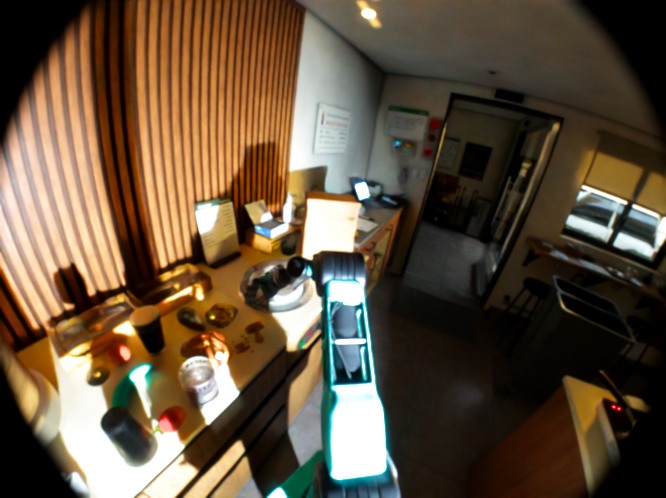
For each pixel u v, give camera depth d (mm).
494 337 2222
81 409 462
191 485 584
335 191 2222
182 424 493
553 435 696
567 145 1747
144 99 681
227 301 939
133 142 705
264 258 1269
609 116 1449
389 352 1932
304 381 1239
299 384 1182
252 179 1280
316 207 1116
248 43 930
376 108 2397
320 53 1360
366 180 2784
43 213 527
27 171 466
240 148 1134
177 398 568
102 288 755
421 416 1462
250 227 1416
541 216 2052
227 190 1156
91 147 595
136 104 674
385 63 1942
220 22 792
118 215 742
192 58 762
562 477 548
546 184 1943
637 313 1801
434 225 5101
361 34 1385
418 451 1256
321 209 1124
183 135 860
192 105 842
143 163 763
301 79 1314
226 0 753
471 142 4504
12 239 465
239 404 710
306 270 726
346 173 2299
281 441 1228
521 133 3630
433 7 896
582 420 610
